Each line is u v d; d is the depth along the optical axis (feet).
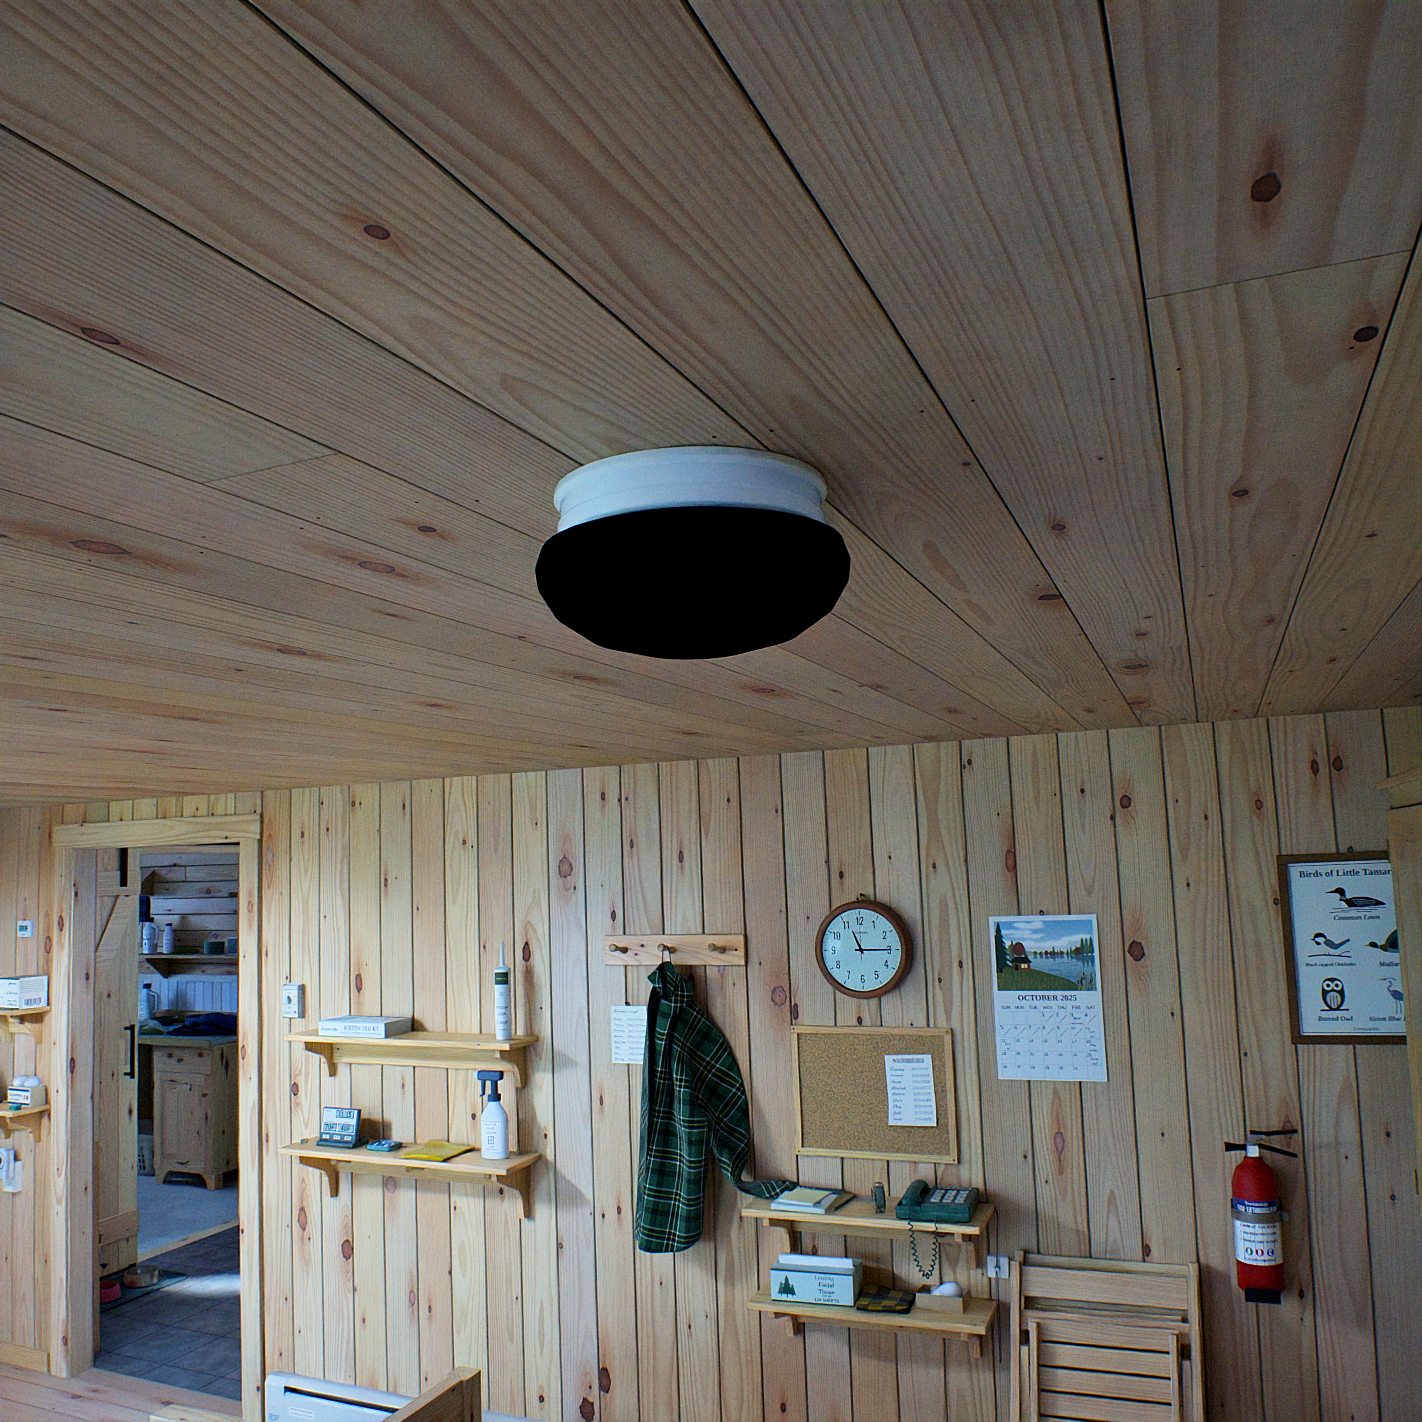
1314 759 9.573
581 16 1.379
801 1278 10.227
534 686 6.602
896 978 10.547
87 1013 15.011
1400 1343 8.869
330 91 1.494
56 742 8.399
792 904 11.200
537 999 12.164
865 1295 10.172
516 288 2.046
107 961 18.458
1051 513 3.553
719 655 3.247
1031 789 10.446
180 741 8.612
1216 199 1.823
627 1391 11.329
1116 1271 9.679
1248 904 9.655
